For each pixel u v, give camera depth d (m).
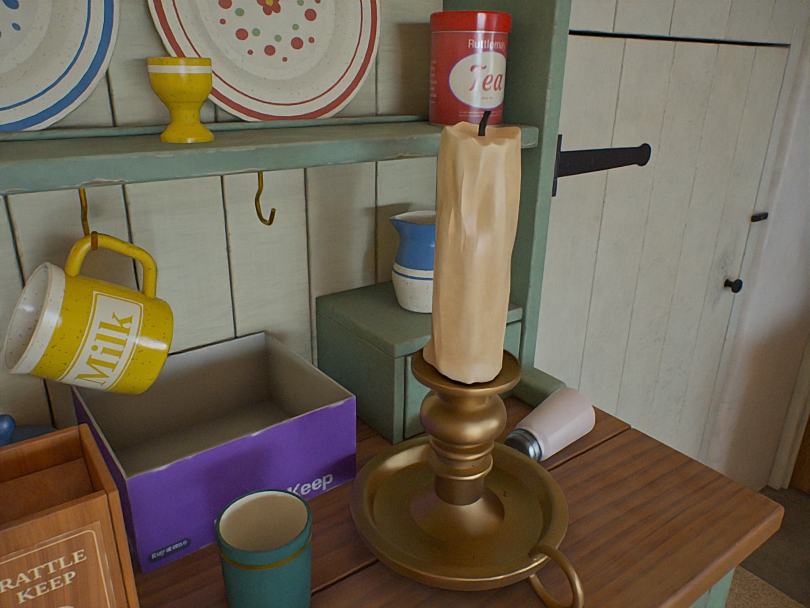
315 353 0.787
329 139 0.523
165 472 0.485
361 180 0.750
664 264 1.260
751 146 1.327
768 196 1.441
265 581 0.422
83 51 0.509
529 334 0.751
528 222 0.705
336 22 0.649
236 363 0.713
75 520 0.329
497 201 0.424
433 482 0.573
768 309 1.594
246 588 0.425
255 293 0.711
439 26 0.618
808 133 1.425
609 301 1.180
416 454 0.616
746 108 1.267
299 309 0.753
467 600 0.482
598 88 0.978
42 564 0.326
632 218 1.143
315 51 0.643
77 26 0.504
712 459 1.694
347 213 0.752
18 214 0.548
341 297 0.758
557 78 0.648
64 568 0.333
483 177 0.418
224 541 0.421
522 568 0.469
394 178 0.778
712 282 1.409
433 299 0.468
